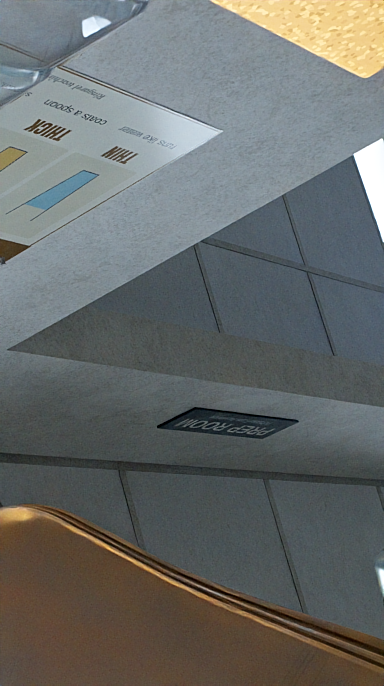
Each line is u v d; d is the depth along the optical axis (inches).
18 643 5.79
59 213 83.38
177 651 5.68
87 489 130.71
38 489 125.42
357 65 23.17
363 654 5.74
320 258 187.59
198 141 79.76
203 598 5.95
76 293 95.29
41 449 125.72
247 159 83.65
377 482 174.63
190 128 78.09
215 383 121.74
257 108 78.17
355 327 187.43
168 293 155.05
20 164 76.64
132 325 115.00
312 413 138.98
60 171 78.61
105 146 77.36
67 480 129.00
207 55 71.57
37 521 6.19
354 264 195.04
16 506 6.34
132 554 6.16
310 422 141.87
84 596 5.86
